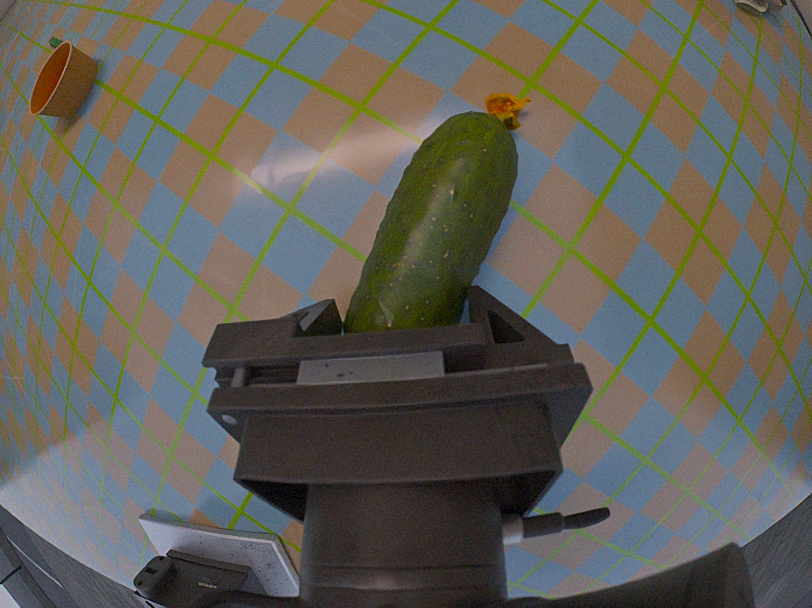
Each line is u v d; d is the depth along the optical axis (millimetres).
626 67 155
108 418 217
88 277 201
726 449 182
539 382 83
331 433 84
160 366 204
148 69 175
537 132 167
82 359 212
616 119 161
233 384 98
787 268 159
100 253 197
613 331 178
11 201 202
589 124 163
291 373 107
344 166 177
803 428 172
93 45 173
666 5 140
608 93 159
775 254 159
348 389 88
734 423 179
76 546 272
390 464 77
